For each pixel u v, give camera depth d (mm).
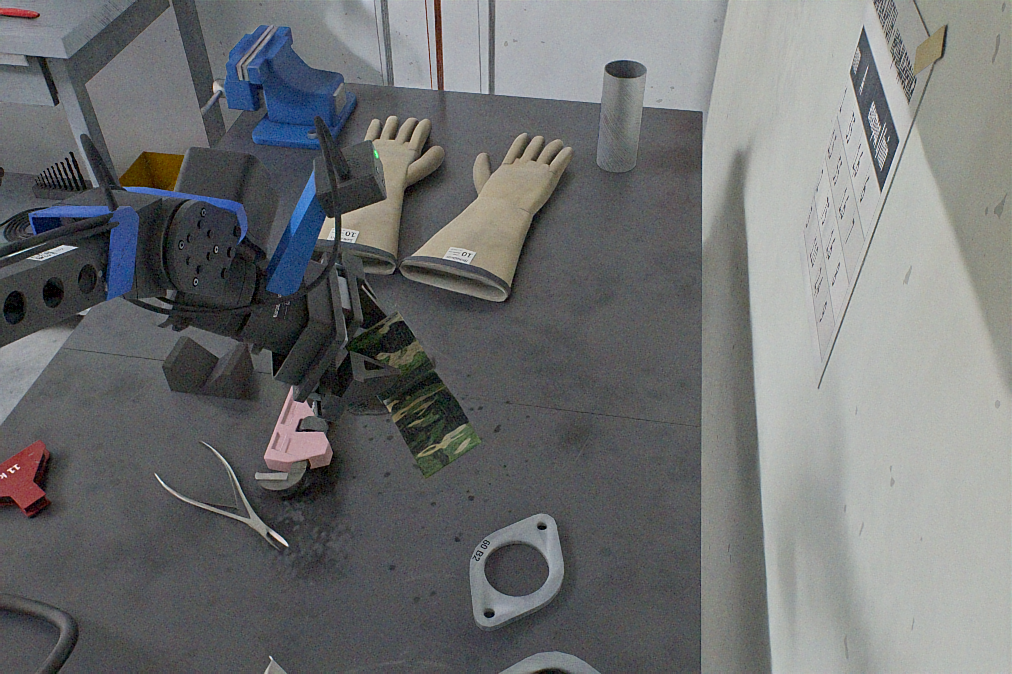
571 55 2160
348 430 946
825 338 733
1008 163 421
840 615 607
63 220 499
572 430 946
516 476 901
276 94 1357
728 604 1067
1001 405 399
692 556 832
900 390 537
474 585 800
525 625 781
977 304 438
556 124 1420
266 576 816
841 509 634
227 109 2431
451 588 807
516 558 831
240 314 613
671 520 862
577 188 1286
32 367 2260
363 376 641
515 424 953
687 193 1276
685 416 961
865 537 572
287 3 2190
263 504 875
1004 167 425
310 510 870
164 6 2102
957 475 439
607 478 899
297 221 593
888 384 561
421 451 662
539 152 1318
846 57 780
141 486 892
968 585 412
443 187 1287
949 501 445
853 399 636
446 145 1373
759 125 1273
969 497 422
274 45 1347
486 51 2190
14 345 2320
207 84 2273
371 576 816
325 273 573
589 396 983
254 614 788
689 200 1263
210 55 2326
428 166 1288
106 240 477
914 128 568
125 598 800
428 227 1215
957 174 485
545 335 1056
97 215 465
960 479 435
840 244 719
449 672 749
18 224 2434
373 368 665
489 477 900
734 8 1837
